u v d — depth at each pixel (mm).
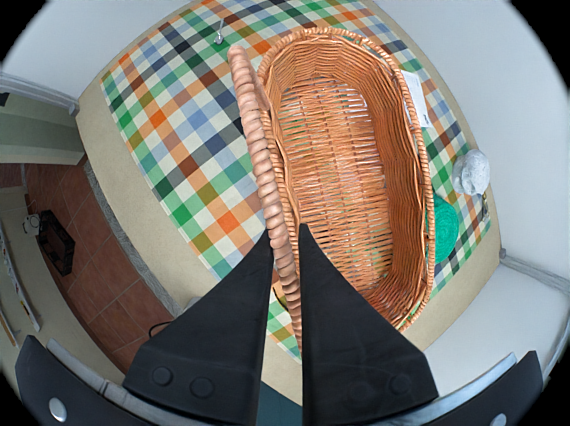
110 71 446
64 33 146
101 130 480
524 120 240
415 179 151
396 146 171
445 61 426
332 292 55
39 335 691
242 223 540
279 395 1022
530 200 347
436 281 598
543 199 267
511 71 179
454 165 536
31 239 1107
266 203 69
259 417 890
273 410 912
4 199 710
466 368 403
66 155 949
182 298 562
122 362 1507
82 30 204
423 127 525
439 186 552
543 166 226
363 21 465
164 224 532
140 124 489
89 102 457
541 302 241
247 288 56
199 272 553
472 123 504
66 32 150
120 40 386
